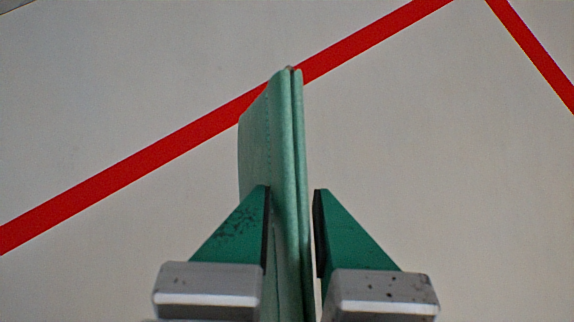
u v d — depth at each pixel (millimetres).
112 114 424
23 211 392
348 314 89
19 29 433
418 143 455
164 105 432
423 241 430
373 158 445
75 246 390
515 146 468
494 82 484
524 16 510
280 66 458
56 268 384
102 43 440
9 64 424
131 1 455
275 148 124
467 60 487
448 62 483
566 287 436
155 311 89
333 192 431
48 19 440
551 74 495
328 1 484
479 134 466
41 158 406
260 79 451
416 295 91
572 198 460
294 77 118
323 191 133
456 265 428
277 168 123
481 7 506
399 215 433
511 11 509
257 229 111
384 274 95
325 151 441
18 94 418
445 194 445
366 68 469
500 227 443
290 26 471
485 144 464
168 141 424
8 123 410
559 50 504
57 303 378
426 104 467
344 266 100
